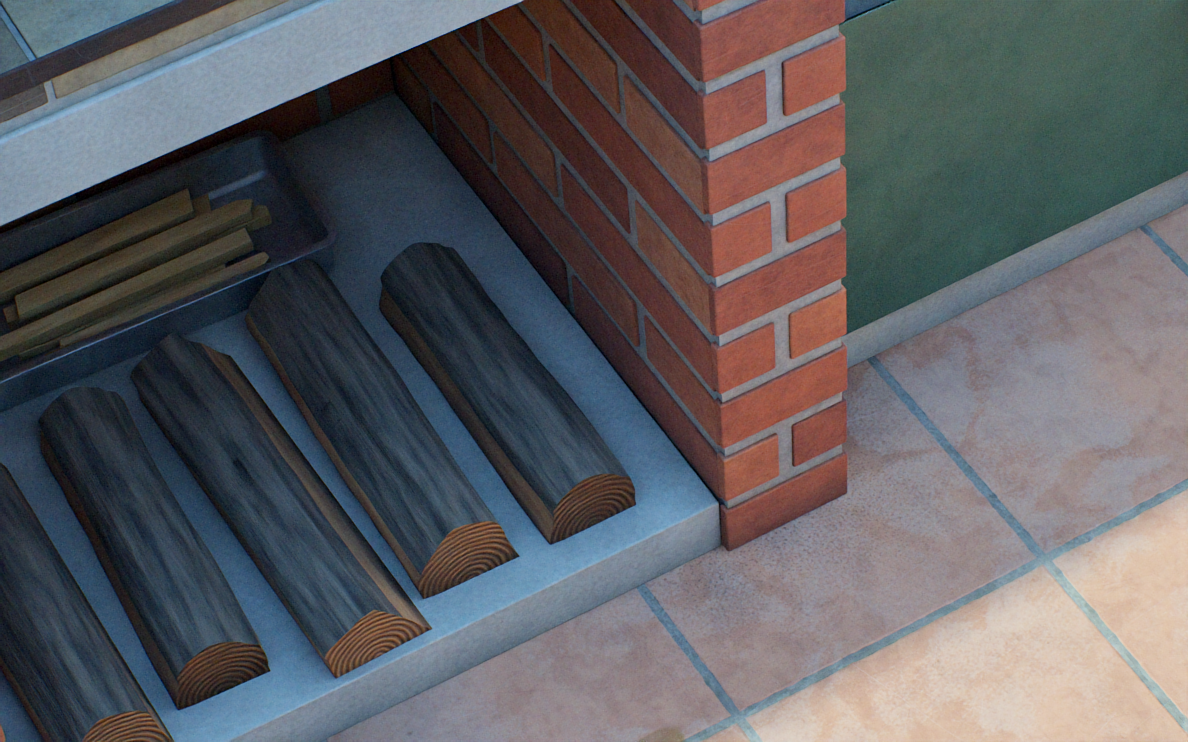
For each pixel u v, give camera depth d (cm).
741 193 229.1
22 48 189.7
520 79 256.2
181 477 261.6
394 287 267.9
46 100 188.4
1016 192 265.6
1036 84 256.7
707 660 252.9
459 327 262.7
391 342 270.3
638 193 242.5
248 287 271.4
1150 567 256.1
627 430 261.9
